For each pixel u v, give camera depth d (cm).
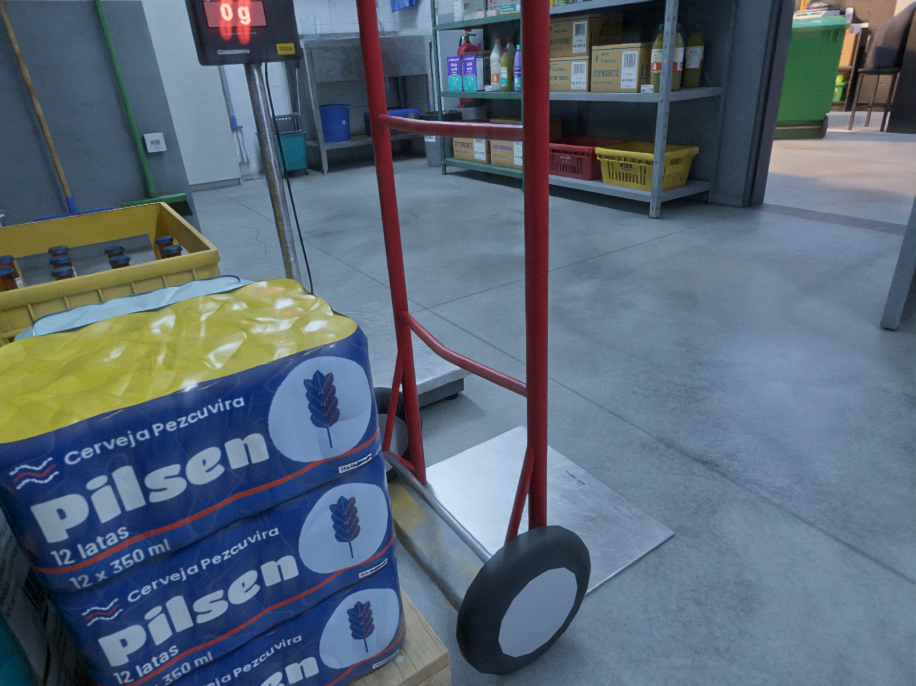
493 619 65.4
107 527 38.9
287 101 447.4
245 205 346.3
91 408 38.0
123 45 244.4
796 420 119.2
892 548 88.3
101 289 85.6
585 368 144.0
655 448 113.6
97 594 40.4
